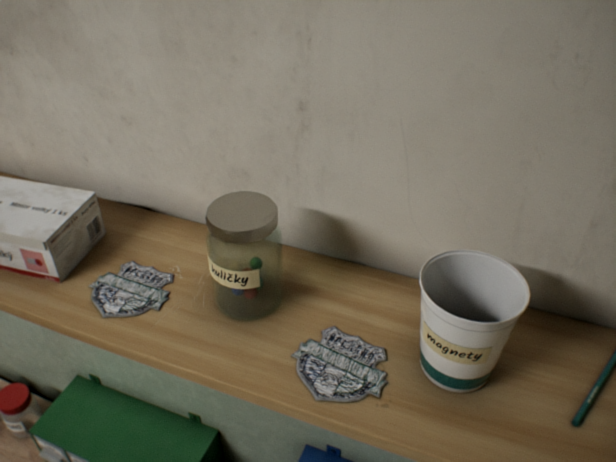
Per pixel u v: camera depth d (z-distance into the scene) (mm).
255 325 601
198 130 663
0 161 848
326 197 646
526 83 490
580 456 475
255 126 628
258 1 543
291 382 542
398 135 566
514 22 466
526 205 556
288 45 557
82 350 1090
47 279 659
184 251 702
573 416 508
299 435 960
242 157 661
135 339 586
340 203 643
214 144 666
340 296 636
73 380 1148
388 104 551
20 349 1204
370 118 568
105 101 694
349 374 546
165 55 621
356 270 672
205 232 733
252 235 538
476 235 598
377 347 573
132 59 641
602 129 486
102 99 694
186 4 575
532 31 464
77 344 1084
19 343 1189
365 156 595
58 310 620
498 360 562
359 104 563
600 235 543
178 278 661
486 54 489
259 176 667
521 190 549
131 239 721
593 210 532
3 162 847
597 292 580
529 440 490
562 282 590
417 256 644
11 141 811
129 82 662
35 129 775
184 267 677
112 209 775
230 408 998
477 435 495
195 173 705
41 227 636
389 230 638
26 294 640
